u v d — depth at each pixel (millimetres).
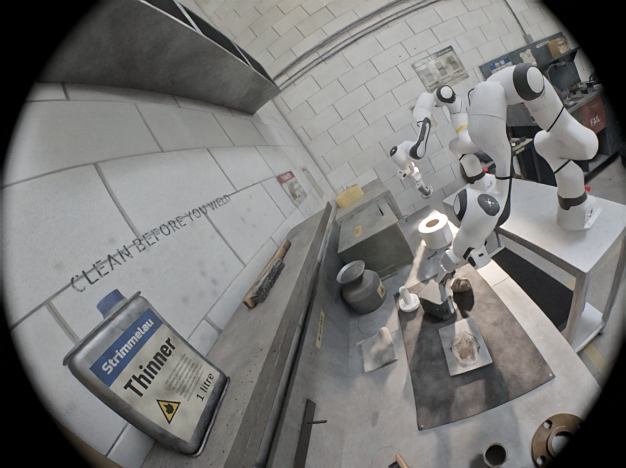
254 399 160
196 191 506
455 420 315
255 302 391
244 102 982
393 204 1476
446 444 281
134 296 171
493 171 1850
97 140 272
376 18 1409
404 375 512
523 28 1015
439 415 349
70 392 109
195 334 329
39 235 144
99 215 249
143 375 134
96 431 108
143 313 171
